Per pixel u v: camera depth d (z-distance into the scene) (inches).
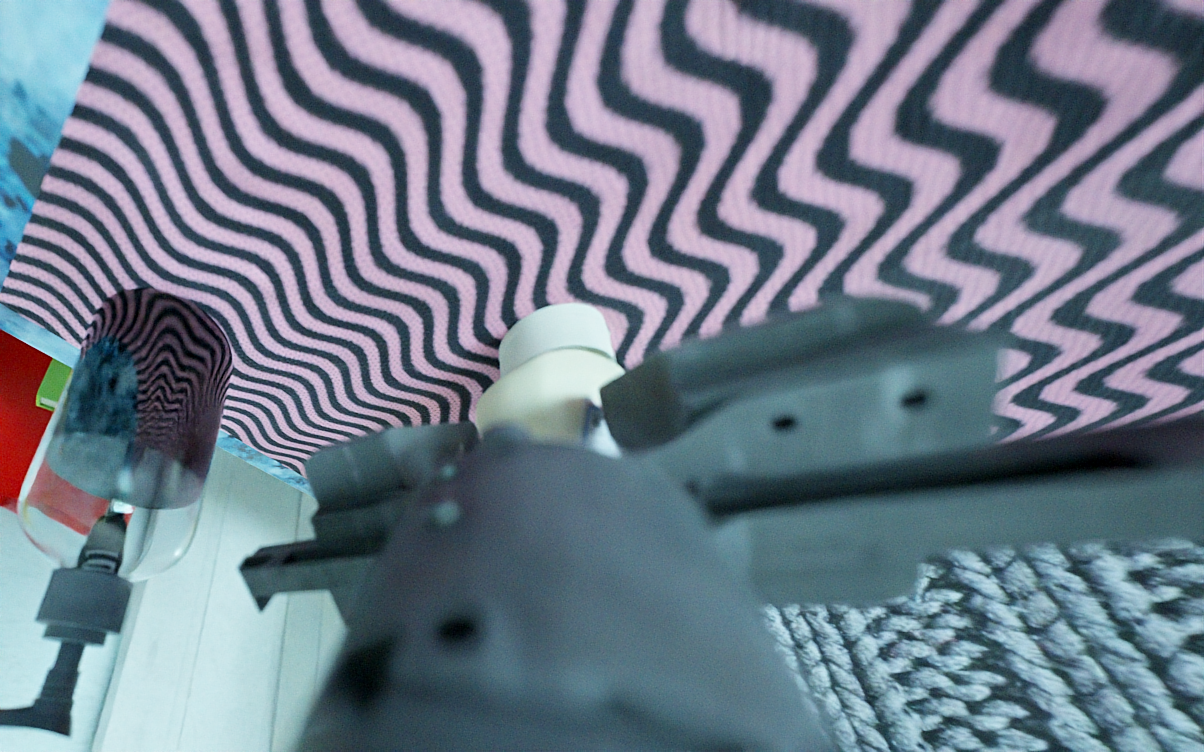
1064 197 5.63
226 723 32.61
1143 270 6.32
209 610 33.68
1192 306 6.71
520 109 5.16
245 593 36.55
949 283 6.58
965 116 5.03
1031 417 8.69
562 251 6.55
